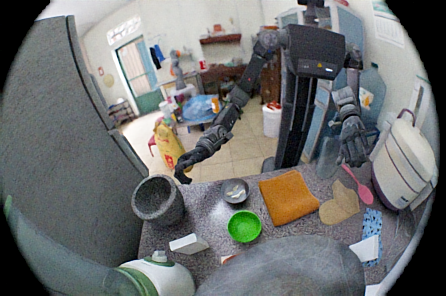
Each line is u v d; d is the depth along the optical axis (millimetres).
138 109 3476
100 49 1918
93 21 1158
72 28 101
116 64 2359
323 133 1008
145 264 173
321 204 301
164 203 373
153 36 2084
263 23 1991
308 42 325
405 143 96
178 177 313
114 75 2527
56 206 120
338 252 75
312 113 693
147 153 2067
